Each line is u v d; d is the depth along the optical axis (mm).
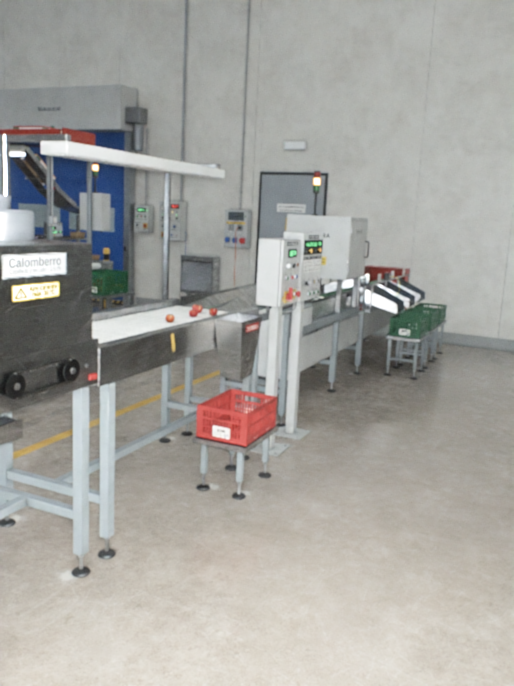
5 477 3038
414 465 4124
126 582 2671
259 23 8803
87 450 2628
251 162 9147
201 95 9316
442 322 7503
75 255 2419
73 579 2673
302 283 4250
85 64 10054
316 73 8580
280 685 2127
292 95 8759
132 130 9746
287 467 3987
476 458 4304
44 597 2541
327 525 3257
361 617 2514
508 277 7965
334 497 3590
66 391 2465
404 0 7995
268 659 2249
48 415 4747
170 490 3574
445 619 2528
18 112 10229
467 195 8023
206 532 3124
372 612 2550
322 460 4131
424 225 8290
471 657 2312
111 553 2861
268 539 3086
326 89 8556
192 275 9597
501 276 7997
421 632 2440
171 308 4058
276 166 9002
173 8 9299
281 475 3859
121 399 5237
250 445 3471
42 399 2352
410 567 2898
